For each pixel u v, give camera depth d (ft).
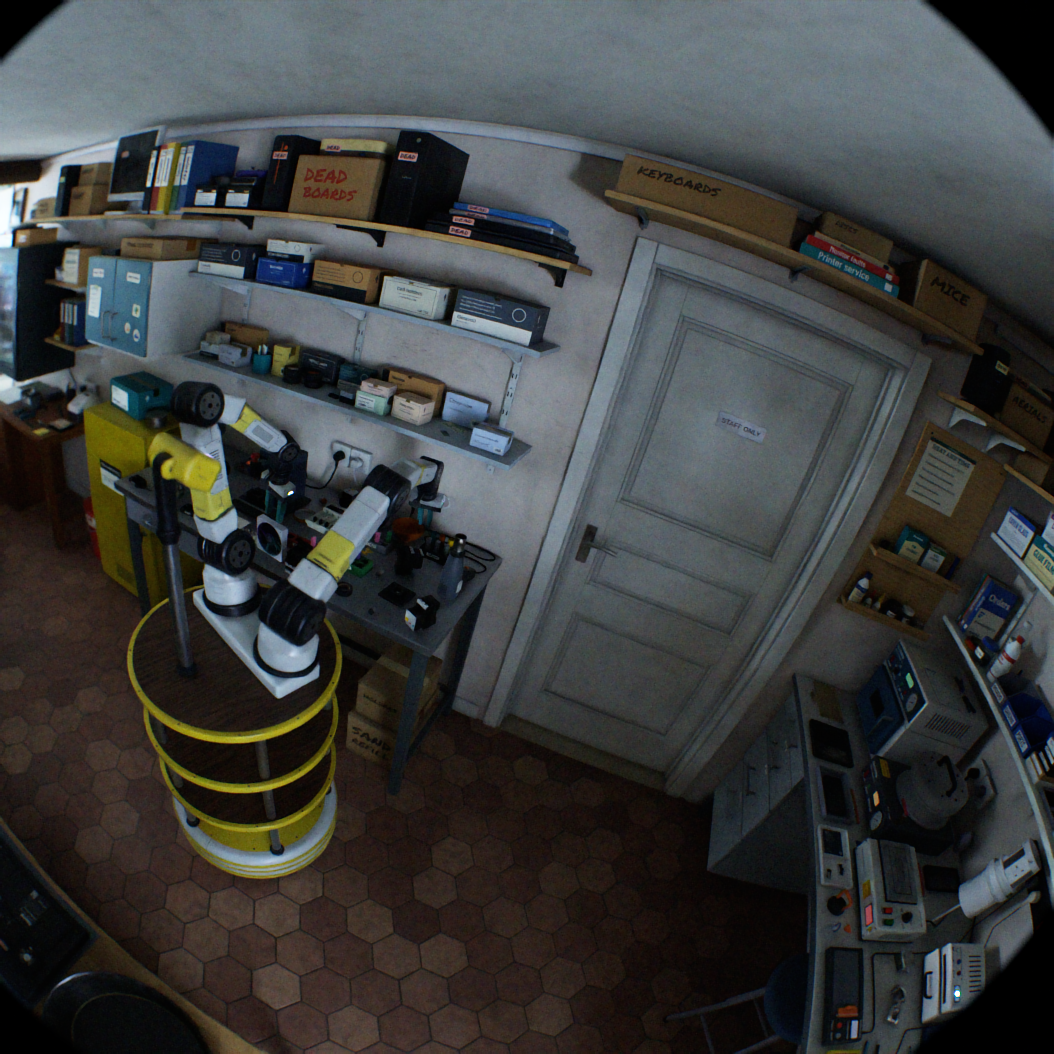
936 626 4.920
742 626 6.214
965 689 4.225
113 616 7.436
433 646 4.916
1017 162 1.151
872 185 2.638
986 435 4.001
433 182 4.410
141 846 4.528
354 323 6.071
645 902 5.526
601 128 3.916
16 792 4.234
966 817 3.560
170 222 6.392
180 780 4.141
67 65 2.140
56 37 1.518
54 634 6.614
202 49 2.548
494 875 5.609
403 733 5.666
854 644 5.409
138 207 5.872
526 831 6.279
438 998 4.051
